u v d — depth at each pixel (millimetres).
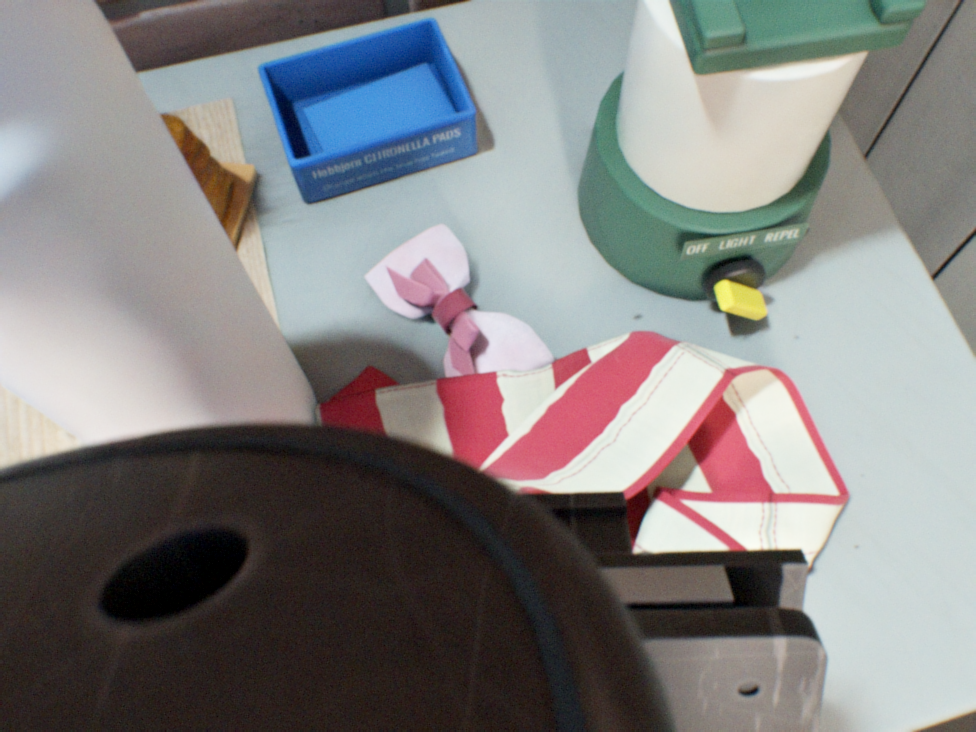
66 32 158
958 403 354
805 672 124
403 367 360
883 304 372
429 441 332
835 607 321
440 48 396
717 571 135
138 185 181
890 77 548
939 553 329
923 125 528
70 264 175
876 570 326
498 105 416
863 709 307
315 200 391
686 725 129
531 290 375
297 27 452
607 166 341
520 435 327
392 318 370
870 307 371
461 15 439
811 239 385
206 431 53
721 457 342
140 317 202
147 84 421
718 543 307
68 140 158
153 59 443
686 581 133
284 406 300
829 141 345
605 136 346
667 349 337
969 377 358
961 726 672
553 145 406
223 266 232
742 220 330
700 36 249
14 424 349
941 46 495
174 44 439
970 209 506
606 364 339
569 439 322
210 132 408
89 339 197
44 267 171
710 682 126
